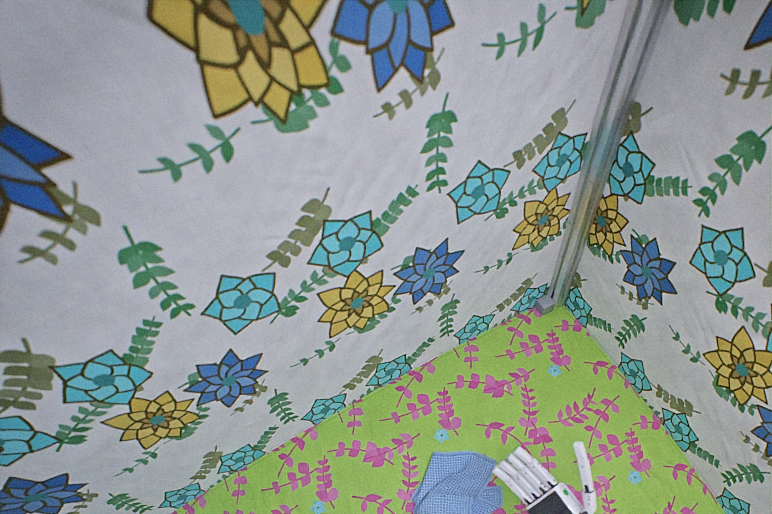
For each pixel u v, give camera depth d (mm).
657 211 634
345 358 828
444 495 887
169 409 638
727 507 892
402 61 383
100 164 327
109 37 282
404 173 513
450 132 489
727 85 444
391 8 344
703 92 468
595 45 479
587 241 847
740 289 578
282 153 401
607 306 923
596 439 968
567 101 532
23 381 446
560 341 1052
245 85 334
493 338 1054
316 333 711
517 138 551
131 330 474
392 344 881
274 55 328
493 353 1040
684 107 495
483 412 991
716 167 502
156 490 804
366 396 1006
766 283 532
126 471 694
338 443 969
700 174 527
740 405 708
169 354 546
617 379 1018
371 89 391
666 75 493
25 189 319
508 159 581
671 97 502
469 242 720
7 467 535
